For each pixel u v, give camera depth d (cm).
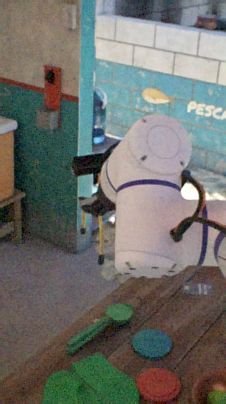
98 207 102.2
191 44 412.3
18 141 316.4
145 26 430.5
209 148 436.7
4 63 299.7
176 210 75.0
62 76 277.8
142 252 72.6
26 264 310.1
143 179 76.1
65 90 280.1
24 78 294.7
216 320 135.3
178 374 117.4
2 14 286.9
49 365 117.9
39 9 270.6
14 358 242.6
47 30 272.5
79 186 302.0
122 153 79.4
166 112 448.5
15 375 114.8
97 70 475.2
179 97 435.8
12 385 112.3
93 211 101.9
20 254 319.1
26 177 324.1
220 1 636.1
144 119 77.9
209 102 421.4
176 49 421.5
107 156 99.3
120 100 472.2
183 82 428.6
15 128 295.7
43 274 302.0
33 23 276.3
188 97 430.9
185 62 420.9
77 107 279.3
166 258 72.7
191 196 400.9
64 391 111.0
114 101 476.5
